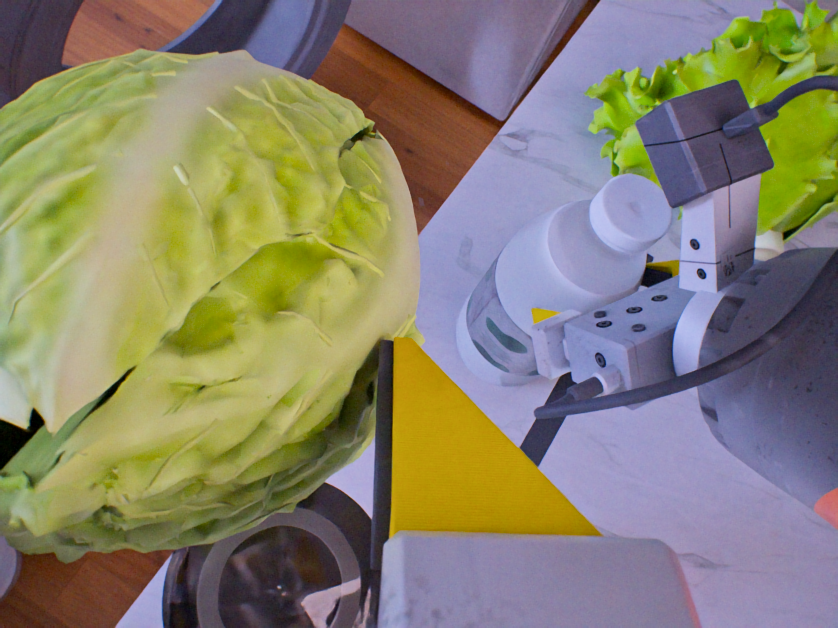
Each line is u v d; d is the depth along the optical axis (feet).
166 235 0.254
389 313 0.333
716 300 0.976
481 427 0.263
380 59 5.270
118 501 0.238
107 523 0.270
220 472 0.269
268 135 0.295
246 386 0.263
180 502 0.274
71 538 0.290
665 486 1.737
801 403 0.750
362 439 0.348
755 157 0.935
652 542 0.208
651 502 1.714
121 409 0.235
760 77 1.666
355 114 0.448
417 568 0.195
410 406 0.271
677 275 1.188
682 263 1.024
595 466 1.721
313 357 0.276
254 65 0.402
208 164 0.268
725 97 0.937
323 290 0.286
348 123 0.403
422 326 1.771
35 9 2.754
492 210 1.940
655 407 1.812
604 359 1.033
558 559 0.200
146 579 3.692
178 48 4.665
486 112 5.276
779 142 1.728
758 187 0.952
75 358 0.233
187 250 0.253
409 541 0.202
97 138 0.270
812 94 1.662
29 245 0.243
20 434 0.378
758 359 0.810
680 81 1.692
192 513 0.285
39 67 2.980
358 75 5.175
